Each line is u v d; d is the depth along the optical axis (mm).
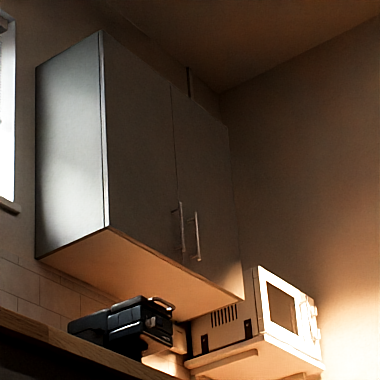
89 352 2201
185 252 3293
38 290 3069
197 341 3662
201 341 3643
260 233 4236
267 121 4421
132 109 3291
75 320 2885
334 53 4317
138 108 3327
